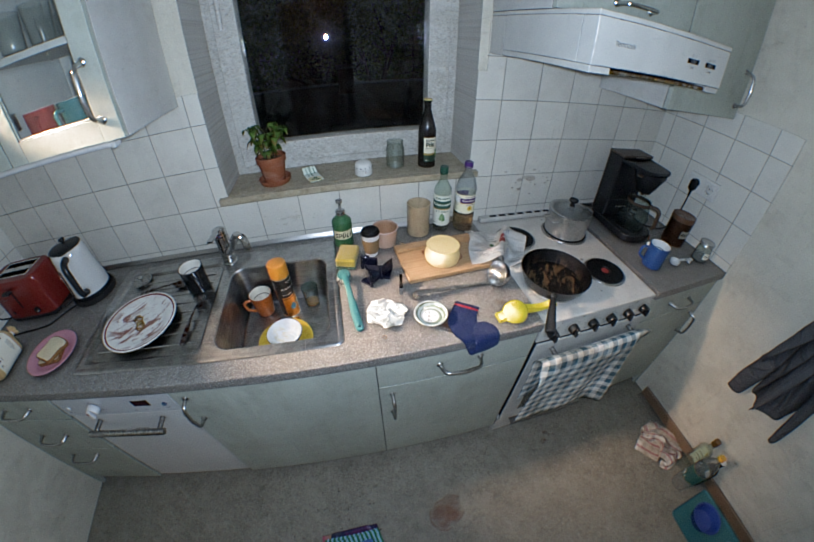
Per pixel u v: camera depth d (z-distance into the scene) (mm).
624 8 603
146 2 608
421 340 841
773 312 840
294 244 1197
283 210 1131
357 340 843
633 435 1335
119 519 1008
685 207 1179
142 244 1069
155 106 694
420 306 915
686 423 1231
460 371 876
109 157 848
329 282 1022
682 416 1257
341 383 860
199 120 868
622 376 1432
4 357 659
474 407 1169
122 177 900
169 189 974
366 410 995
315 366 777
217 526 1062
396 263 1099
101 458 949
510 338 878
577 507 1114
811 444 664
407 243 1164
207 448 1010
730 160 936
